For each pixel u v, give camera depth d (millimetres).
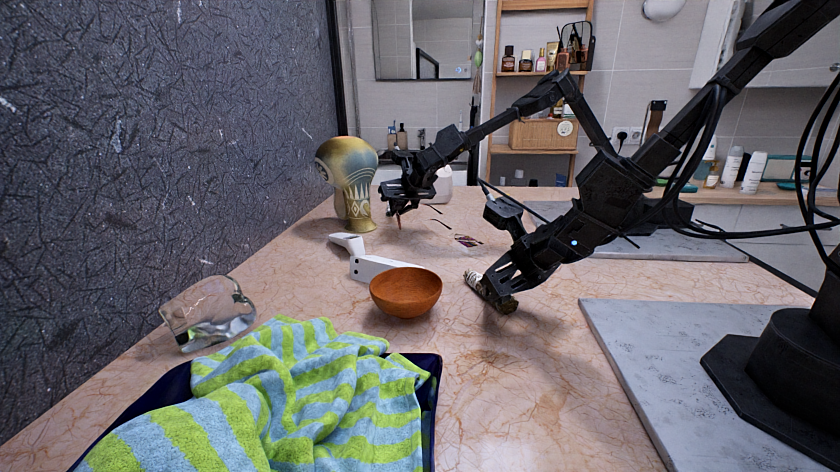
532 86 1704
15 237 378
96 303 465
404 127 2380
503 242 868
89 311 456
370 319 574
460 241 870
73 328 438
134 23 509
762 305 574
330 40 1237
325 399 371
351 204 922
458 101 2280
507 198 548
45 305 407
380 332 542
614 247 796
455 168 2016
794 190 1495
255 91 808
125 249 503
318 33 1148
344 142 876
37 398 402
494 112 1767
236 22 735
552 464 346
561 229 433
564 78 745
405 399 389
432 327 553
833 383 339
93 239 459
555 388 436
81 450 365
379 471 325
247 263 773
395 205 889
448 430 383
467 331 542
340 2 2154
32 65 390
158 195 556
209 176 667
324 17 1193
